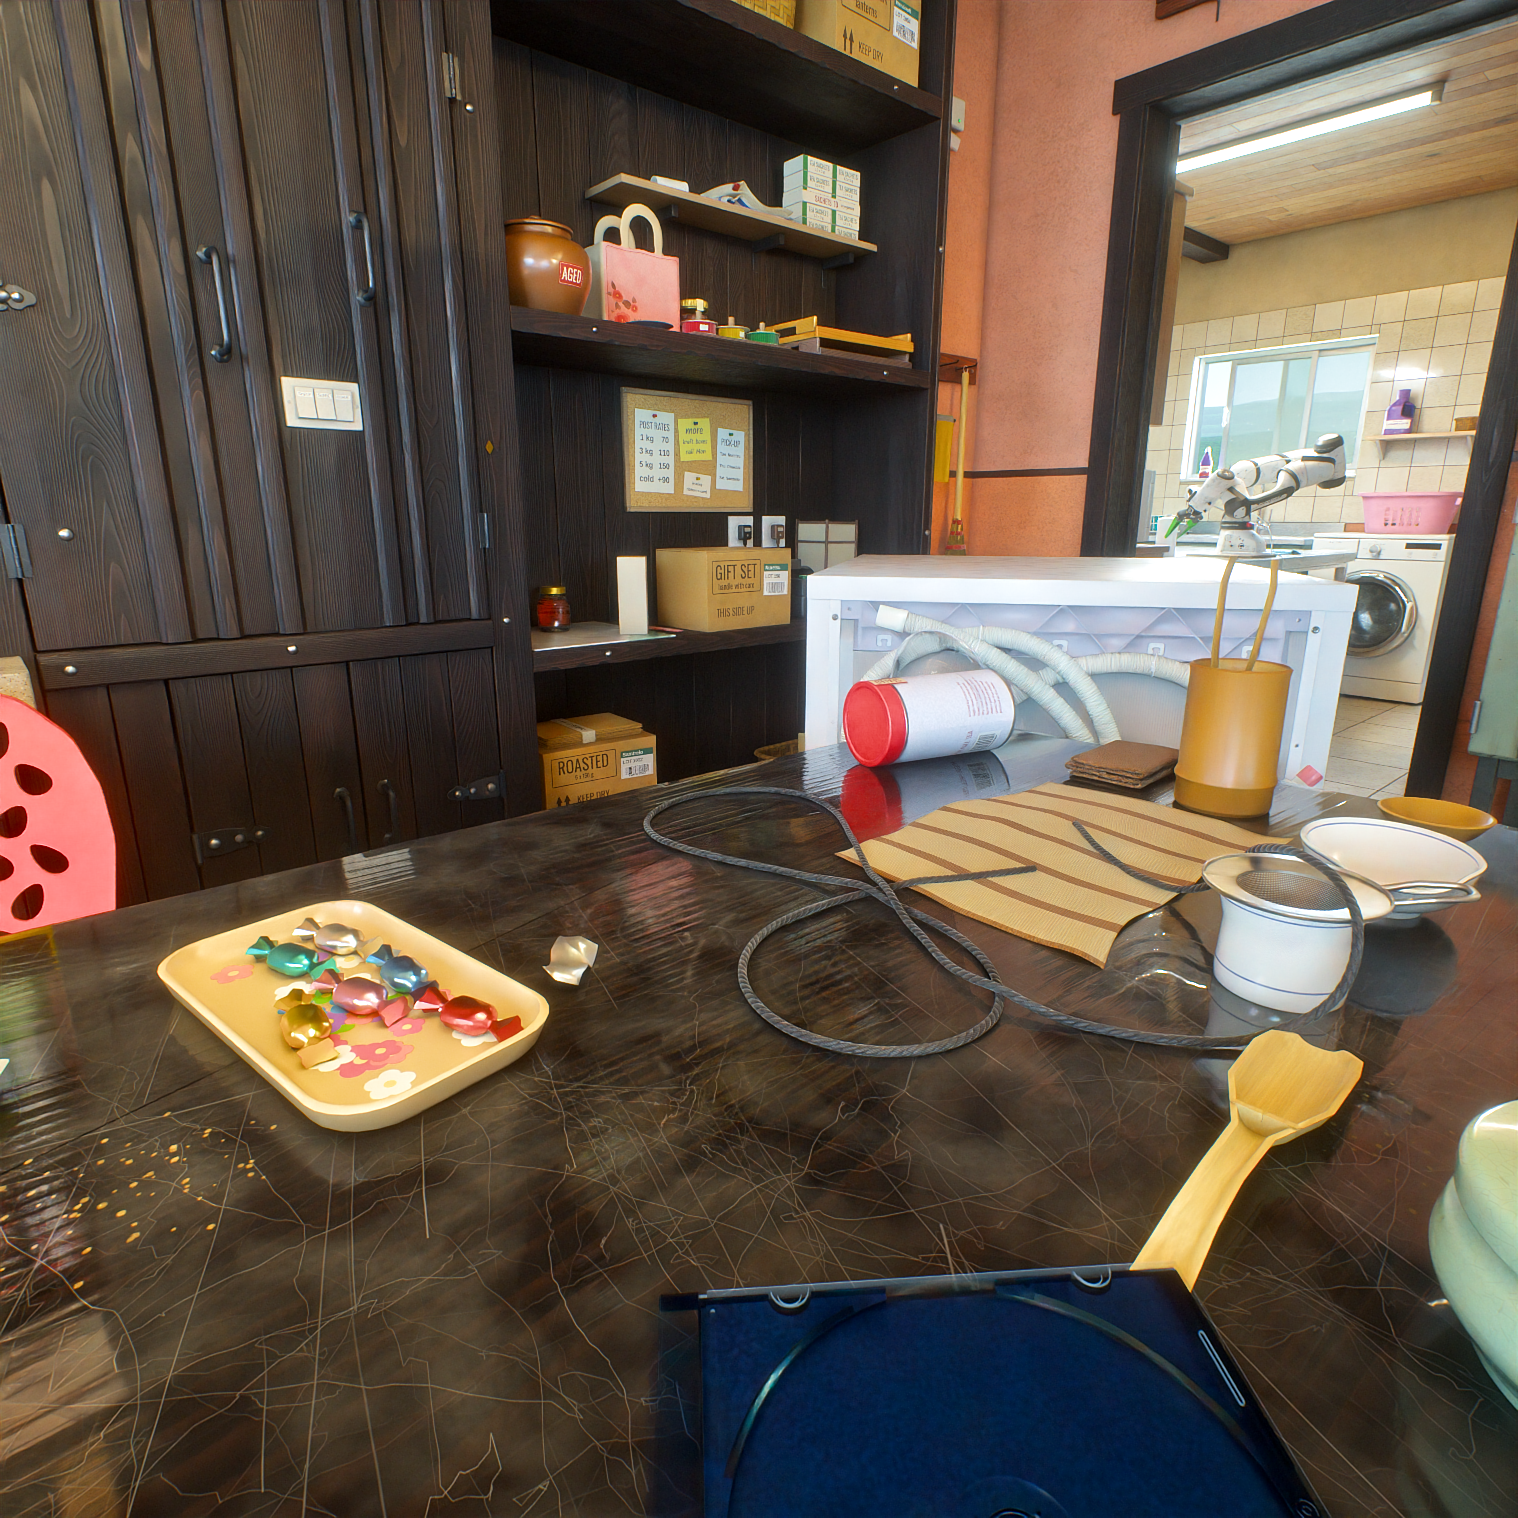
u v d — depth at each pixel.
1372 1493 0.202
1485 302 4.580
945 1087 0.344
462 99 1.469
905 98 2.091
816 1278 0.258
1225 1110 0.331
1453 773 2.214
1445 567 4.453
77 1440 0.213
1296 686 1.019
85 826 1.059
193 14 1.226
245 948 0.439
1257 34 2.242
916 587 1.079
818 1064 0.359
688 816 0.651
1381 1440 0.214
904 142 2.268
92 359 1.228
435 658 1.622
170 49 1.218
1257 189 4.470
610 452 2.152
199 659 1.367
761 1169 0.301
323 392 1.408
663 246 2.137
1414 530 4.679
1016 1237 0.273
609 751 1.997
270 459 1.376
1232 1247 0.270
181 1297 0.252
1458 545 2.118
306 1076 0.344
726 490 2.387
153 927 0.476
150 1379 0.228
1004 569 1.234
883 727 0.750
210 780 1.423
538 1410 0.220
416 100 1.425
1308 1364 0.233
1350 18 2.100
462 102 1.470
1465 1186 0.229
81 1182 0.295
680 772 2.486
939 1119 0.326
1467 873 0.486
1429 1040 0.376
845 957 0.445
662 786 0.722
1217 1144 0.293
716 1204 0.286
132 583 1.306
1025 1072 0.354
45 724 1.034
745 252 2.291
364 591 1.519
